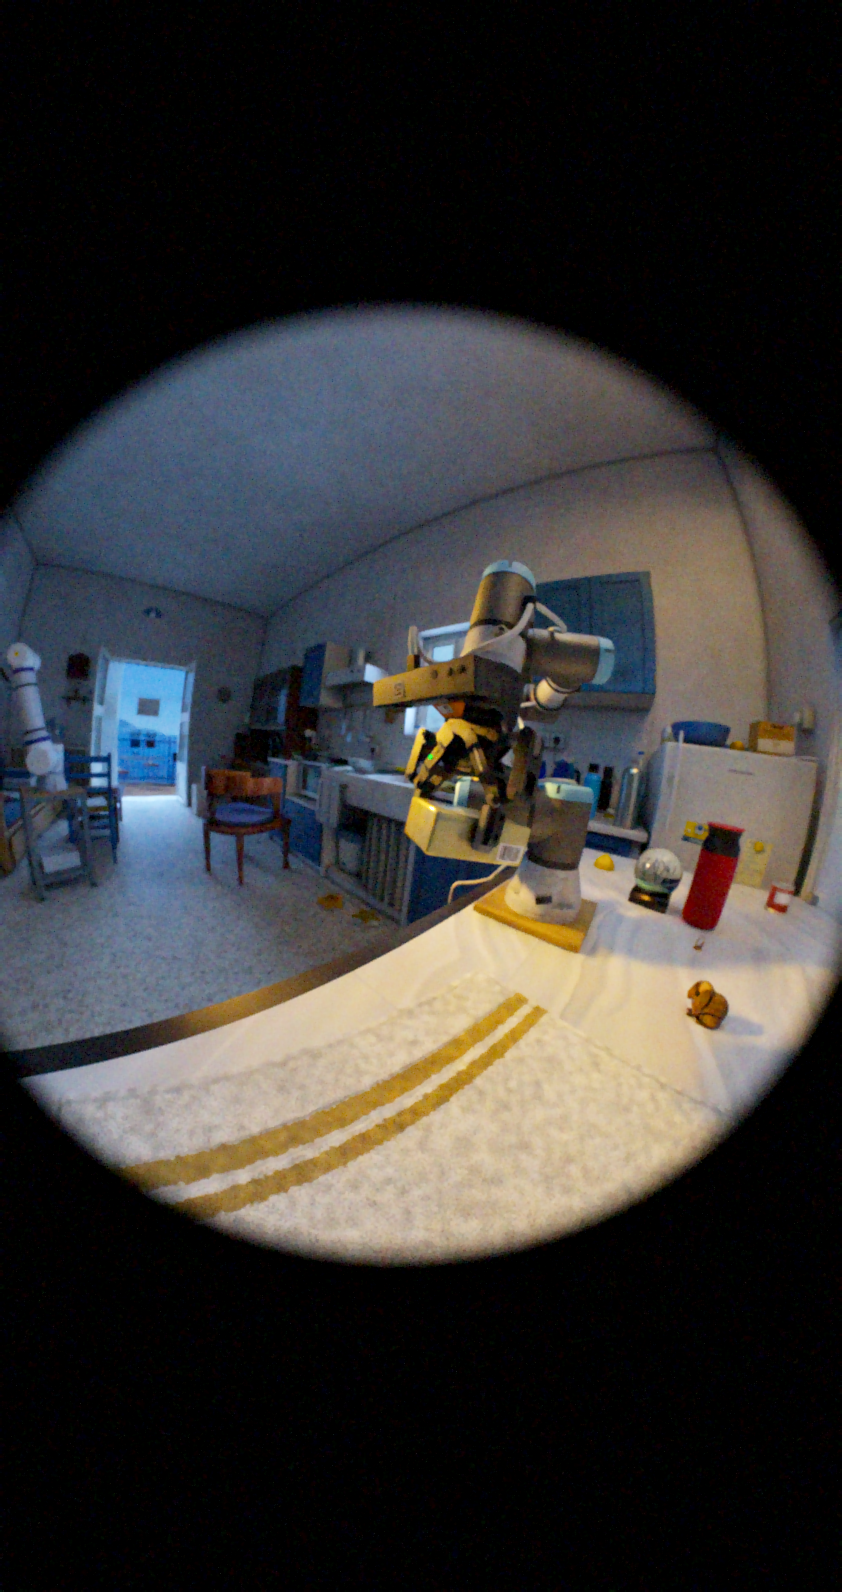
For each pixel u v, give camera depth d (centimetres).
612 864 64.7
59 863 115.7
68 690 255.5
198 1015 18.2
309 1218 5.8
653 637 97.0
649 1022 18.9
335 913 174.6
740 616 84.2
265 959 121.4
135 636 309.5
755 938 27.8
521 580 24.8
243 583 337.5
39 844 154.5
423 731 31.0
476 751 23.9
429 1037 19.8
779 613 61.5
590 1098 12.7
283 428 117.0
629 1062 14.9
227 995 93.8
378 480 171.2
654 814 83.1
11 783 152.8
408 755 237.4
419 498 188.8
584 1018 21.2
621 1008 21.6
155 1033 14.9
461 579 199.7
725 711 96.6
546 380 70.6
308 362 71.4
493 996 24.9
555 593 126.5
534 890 39.8
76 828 139.5
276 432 119.6
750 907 38.3
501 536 173.8
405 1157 9.9
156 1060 12.6
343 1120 12.1
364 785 180.3
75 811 138.5
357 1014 22.1
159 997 80.9
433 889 149.3
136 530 190.7
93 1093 7.9
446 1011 22.9
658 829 79.5
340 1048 17.9
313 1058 16.6
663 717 119.1
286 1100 12.7
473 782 43.9
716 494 74.3
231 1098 11.8
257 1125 10.5
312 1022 20.4
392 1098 14.1
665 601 110.7
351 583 293.7
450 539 204.1
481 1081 15.5
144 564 254.1
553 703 45.6
